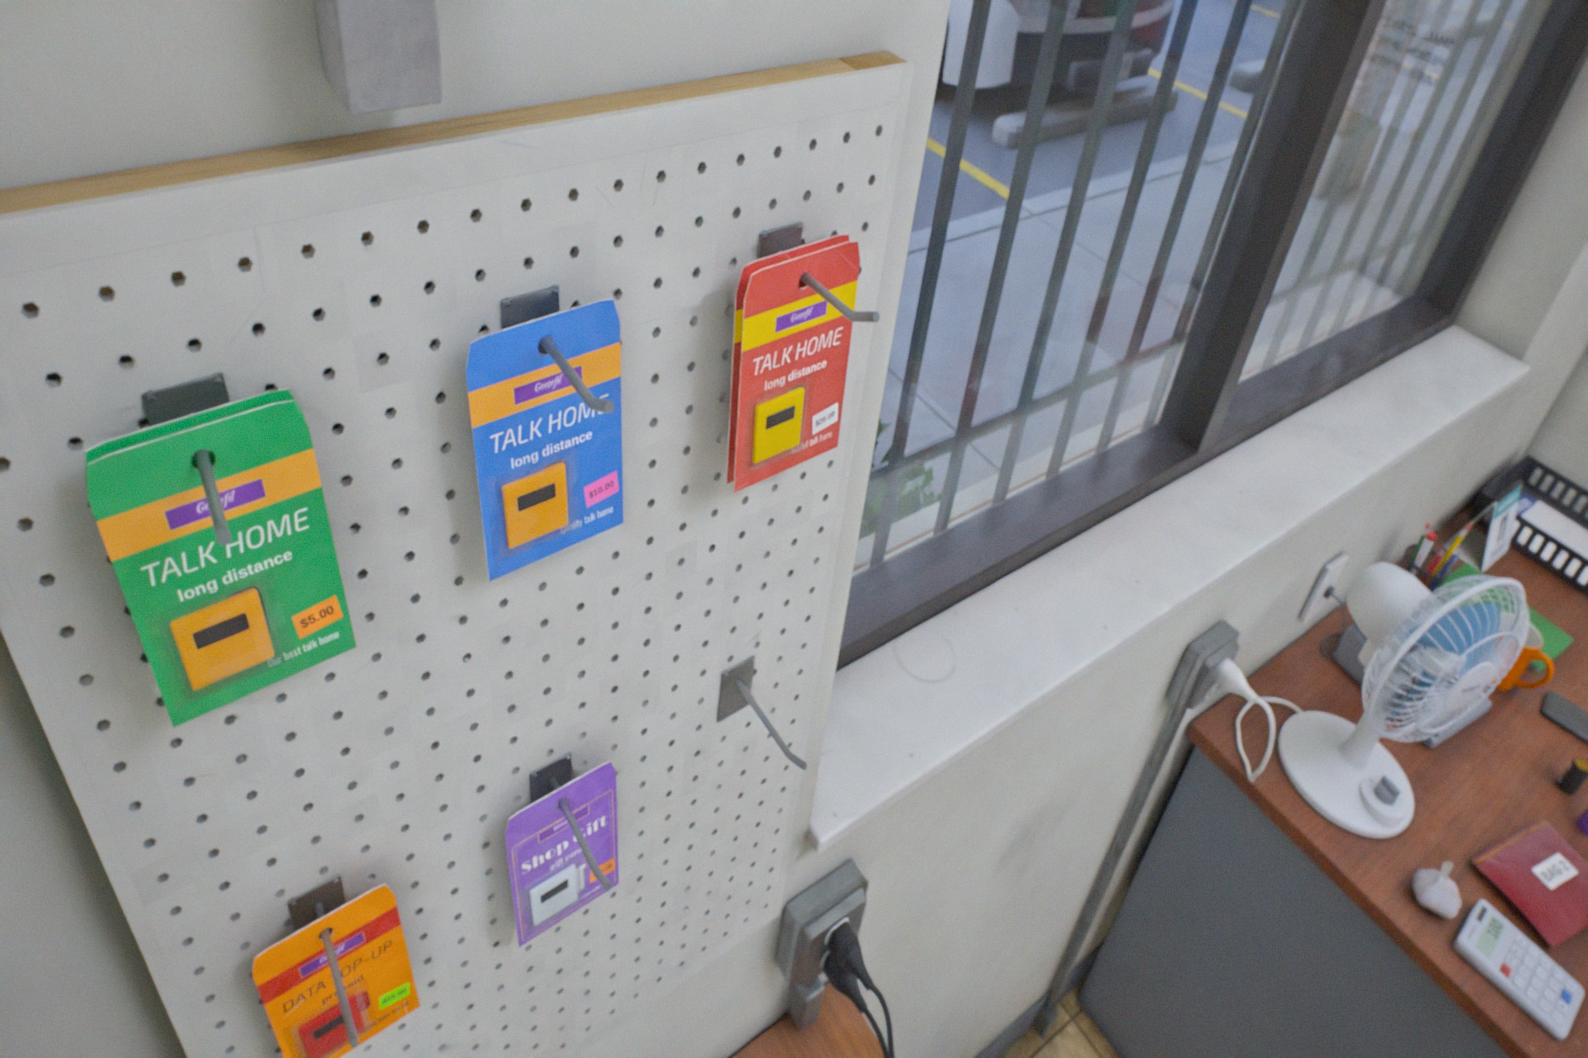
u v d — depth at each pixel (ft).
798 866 3.363
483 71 1.444
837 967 3.474
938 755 3.515
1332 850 4.936
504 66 1.459
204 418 1.289
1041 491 4.523
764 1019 3.831
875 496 5.593
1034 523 4.353
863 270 2.005
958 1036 5.721
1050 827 4.867
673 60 1.621
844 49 1.822
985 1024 5.969
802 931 3.371
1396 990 4.782
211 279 1.272
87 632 1.396
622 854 2.502
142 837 1.614
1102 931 6.686
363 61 1.210
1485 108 5.805
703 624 2.248
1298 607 5.713
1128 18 3.450
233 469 1.314
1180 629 4.613
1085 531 4.507
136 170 1.228
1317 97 4.005
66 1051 1.846
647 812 2.479
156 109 1.224
